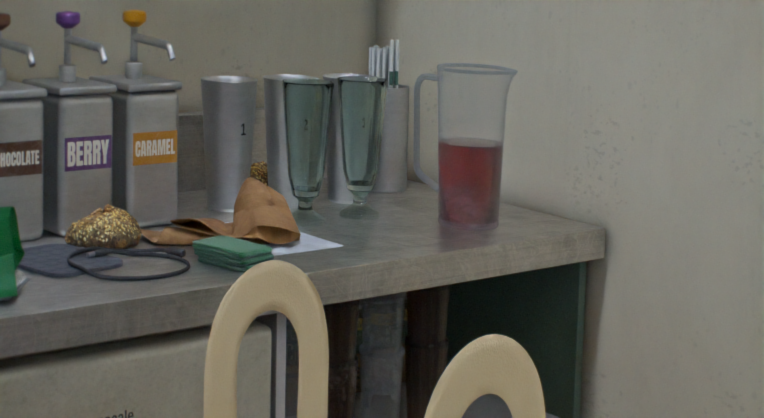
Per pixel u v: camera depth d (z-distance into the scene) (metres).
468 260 2.386
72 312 1.930
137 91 2.388
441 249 2.371
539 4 2.704
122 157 2.405
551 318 2.683
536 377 0.550
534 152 2.734
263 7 2.874
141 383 2.040
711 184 2.426
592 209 2.631
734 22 2.372
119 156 2.412
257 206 2.335
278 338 2.206
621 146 2.572
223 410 0.623
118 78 2.451
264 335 2.170
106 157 2.362
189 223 2.405
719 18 2.395
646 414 2.558
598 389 2.642
